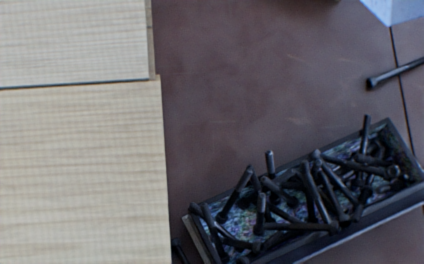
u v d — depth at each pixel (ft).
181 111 2.739
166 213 1.370
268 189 2.491
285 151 2.677
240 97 2.753
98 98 1.452
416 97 2.737
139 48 1.487
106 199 1.382
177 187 2.640
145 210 1.373
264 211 2.428
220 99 2.752
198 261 2.548
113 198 1.382
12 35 1.504
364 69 2.780
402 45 2.811
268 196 2.608
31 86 1.471
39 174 1.402
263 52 2.814
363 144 2.534
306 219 2.554
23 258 1.348
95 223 1.367
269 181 2.401
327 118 2.717
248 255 2.379
